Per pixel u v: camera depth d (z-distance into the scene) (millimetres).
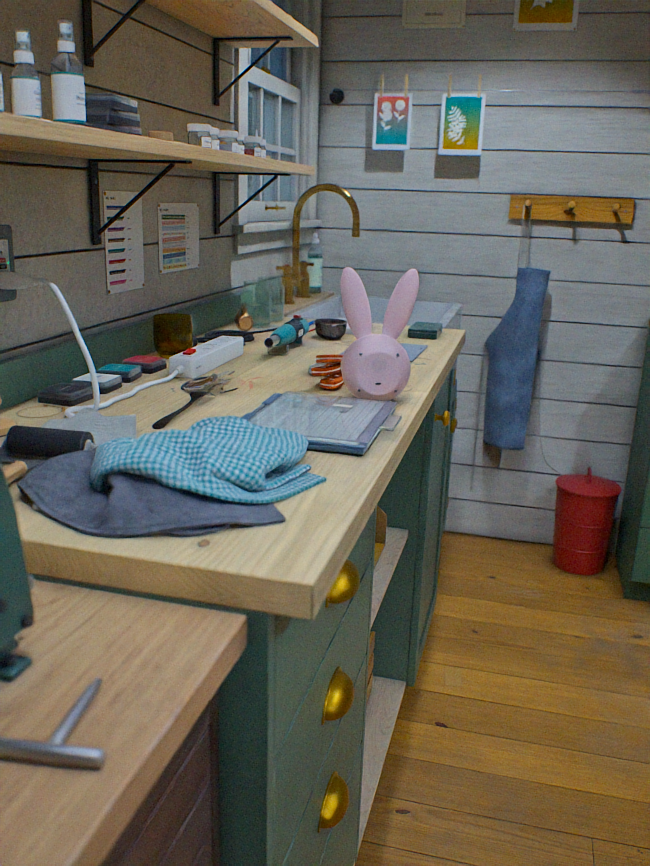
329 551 740
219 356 1520
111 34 1297
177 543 745
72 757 501
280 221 2438
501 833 1569
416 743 1829
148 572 716
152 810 613
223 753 752
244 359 1599
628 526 2617
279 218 2479
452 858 1504
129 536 753
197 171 1802
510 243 2673
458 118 2538
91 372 1106
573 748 1826
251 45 1878
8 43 1127
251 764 747
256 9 1514
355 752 1251
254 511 812
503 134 2583
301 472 921
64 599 715
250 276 2217
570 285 2661
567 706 1981
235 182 2022
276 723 757
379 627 1878
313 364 1515
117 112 1178
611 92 2468
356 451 1015
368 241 2793
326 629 937
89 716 555
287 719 798
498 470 2903
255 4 1474
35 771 500
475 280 2736
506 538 2969
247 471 840
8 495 571
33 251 1240
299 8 2494
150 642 651
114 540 747
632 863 1501
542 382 2774
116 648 641
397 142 2608
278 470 919
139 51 1490
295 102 2533
